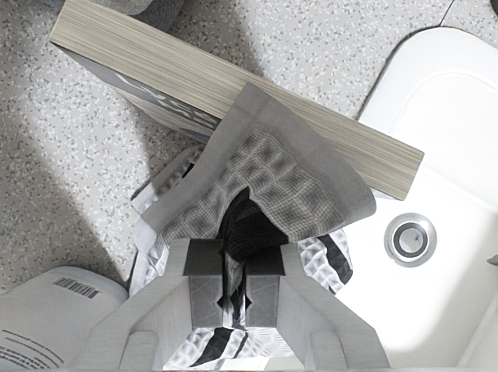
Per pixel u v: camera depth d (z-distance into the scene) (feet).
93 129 0.961
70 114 0.960
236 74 0.373
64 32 0.368
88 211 0.962
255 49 0.972
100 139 0.962
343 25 0.978
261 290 0.293
